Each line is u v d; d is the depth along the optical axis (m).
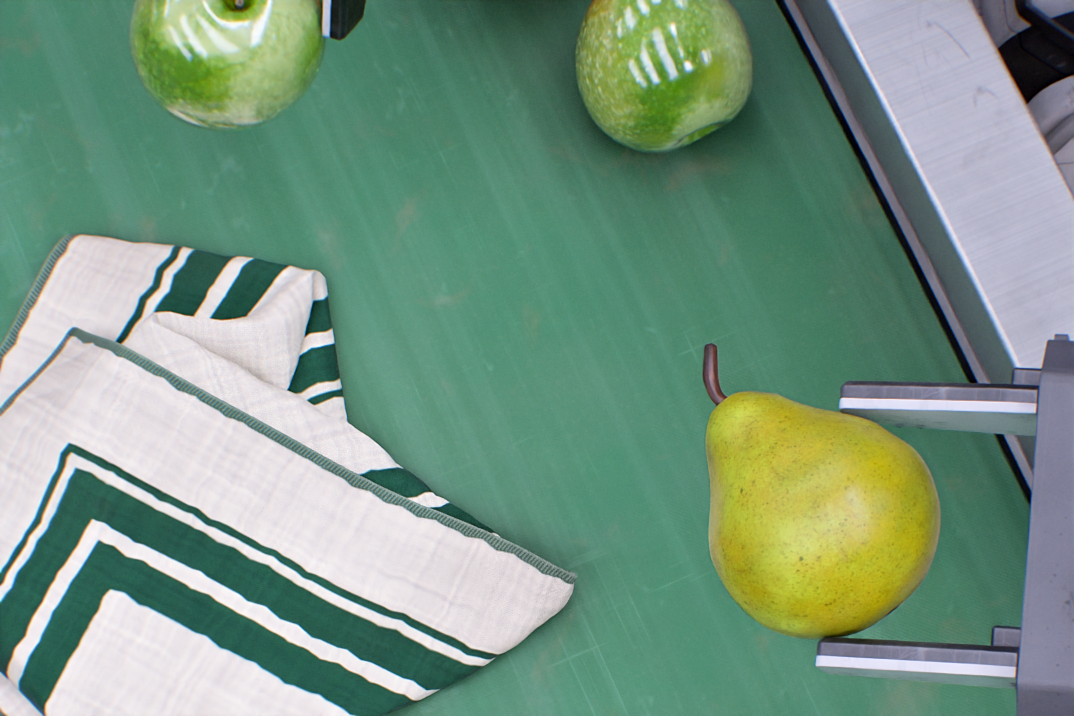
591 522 1.009
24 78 1.041
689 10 0.968
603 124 0.996
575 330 1.022
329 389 1.009
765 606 0.707
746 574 0.703
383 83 1.041
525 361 1.020
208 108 0.881
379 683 0.979
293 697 0.976
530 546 1.007
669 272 1.027
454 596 0.988
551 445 1.014
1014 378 0.710
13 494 0.994
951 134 0.986
